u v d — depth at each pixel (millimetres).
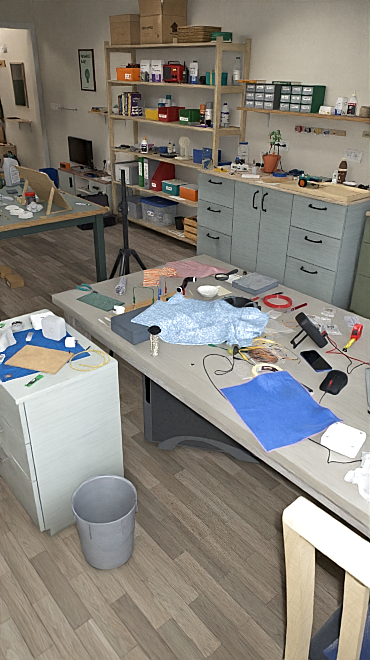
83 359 1873
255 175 4008
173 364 1758
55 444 1826
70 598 1773
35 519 1948
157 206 5339
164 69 4795
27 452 1758
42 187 3621
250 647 1633
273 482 2286
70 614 1721
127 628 1682
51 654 1604
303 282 3780
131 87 5623
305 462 1331
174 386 1681
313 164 4097
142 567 1887
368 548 755
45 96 7190
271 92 4012
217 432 2384
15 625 1684
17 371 1791
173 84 4545
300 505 828
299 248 3715
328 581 1849
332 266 3536
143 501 2174
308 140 4067
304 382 1671
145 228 5830
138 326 1884
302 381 1676
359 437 1379
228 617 1721
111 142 5593
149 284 2386
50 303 3958
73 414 1828
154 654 1609
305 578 922
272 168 4179
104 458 2022
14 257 4883
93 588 1808
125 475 2310
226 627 1690
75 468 1937
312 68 3855
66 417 1812
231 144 4713
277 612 1740
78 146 6454
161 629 1681
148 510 2130
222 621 1708
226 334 1887
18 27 6708
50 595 1782
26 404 1677
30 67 7117
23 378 1754
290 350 1859
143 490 2230
